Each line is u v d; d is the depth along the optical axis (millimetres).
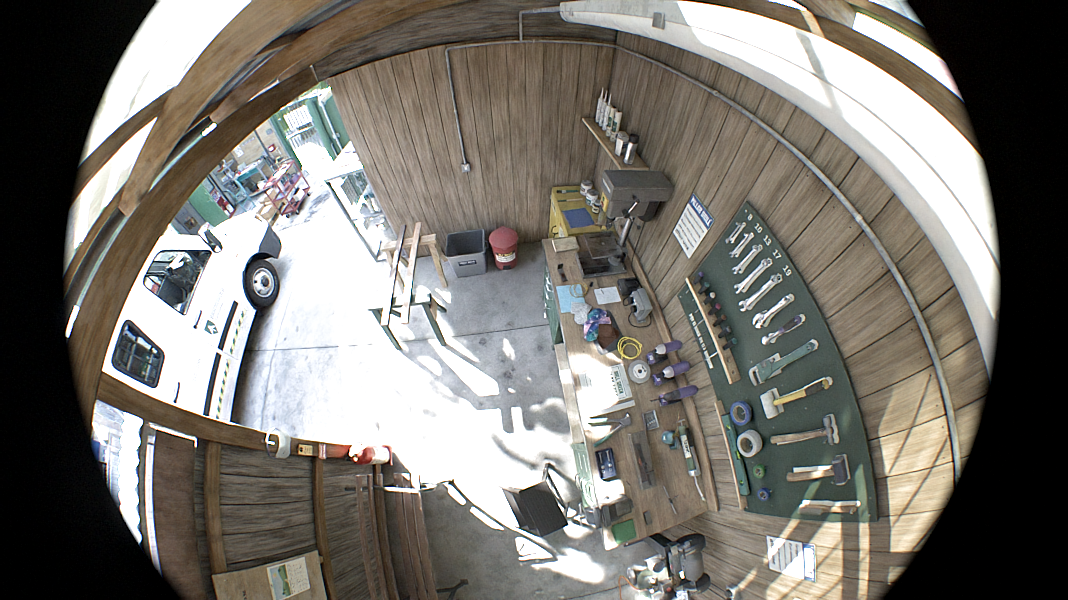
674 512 1021
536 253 3214
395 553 1382
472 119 1882
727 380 1010
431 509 1675
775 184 662
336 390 2214
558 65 1585
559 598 1218
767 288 740
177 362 996
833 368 461
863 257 363
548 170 2439
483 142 2082
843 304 446
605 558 1429
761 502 646
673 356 1504
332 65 1195
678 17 167
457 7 1126
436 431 2081
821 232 509
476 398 2269
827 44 51
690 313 1309
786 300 655
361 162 1950
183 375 1041
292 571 463
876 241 305
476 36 1338
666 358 1490
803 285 595
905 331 222
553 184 2593
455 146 2063
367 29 1053
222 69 192
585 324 1683
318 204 4032
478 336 2616
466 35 1318
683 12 157
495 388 2326
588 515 994
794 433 569
